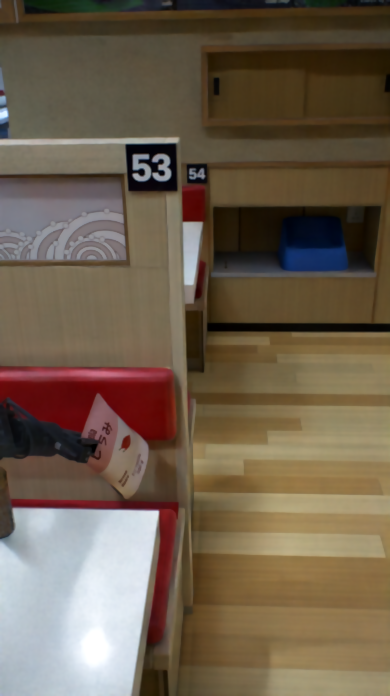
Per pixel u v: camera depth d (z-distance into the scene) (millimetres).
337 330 3308
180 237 1266
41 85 2860
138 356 1391
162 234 1266
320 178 2961
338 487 2196
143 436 1418
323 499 2142
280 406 2673
